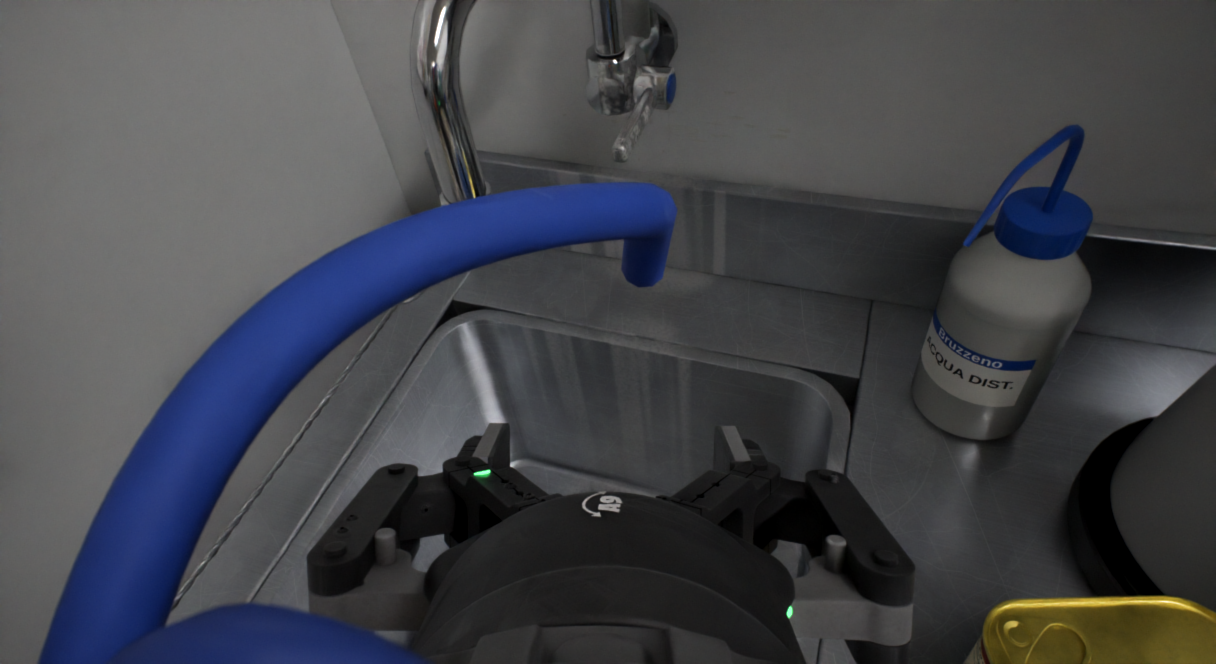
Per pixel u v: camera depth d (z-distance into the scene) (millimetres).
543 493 195
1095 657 348
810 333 593
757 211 584
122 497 57
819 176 564
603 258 676
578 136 612
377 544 184
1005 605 365
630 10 492
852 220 561
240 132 535
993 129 499
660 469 726
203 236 521
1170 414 414
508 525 144
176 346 517
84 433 469
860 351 577
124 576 57
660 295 638
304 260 617
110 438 486
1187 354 549
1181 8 423
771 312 612
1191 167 479
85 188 442
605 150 613
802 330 596
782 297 623
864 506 202
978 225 357
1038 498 485
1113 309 546
